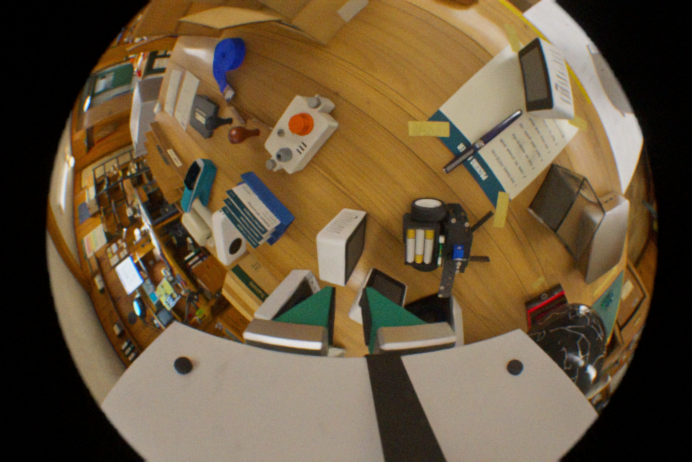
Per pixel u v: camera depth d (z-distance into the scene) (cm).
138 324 111.5
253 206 29.1
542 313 21.3
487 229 22.6
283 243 37.0
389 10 12.5
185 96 27.8
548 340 13.0
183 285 159.8
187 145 35.1
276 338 5.4
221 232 31.7
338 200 28.5
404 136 21.3
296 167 24.5
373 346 7.3
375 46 16.3
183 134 33.9
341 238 20.9
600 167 9.1
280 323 6.2
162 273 164.2
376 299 9.6
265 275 42.0
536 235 19.6
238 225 30.0
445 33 12.4
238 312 178.1
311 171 27.7
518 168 17.3
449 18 10.7
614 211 7.3
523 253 21.6
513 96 13.3
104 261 99.0
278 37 17.9
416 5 10.9
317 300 9.1
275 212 30.1
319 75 20.3
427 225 20.7
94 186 83.9
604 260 10.3
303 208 31.4
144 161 191.7
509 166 17.8
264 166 30.1
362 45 16.6
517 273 23.2
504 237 22.0
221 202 38.9
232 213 30.3
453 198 22.7
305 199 30.4
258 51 19.7
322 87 21.1
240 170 32.4
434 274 28.8
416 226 20.8
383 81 18.6
